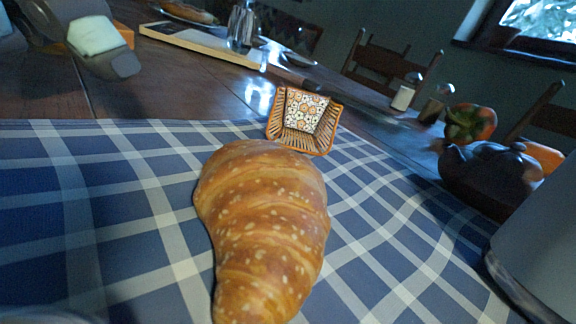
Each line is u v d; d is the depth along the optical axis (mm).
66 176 172
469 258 218
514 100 1422
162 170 199
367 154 342
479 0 1539
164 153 218
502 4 1595
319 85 536
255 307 112
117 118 246
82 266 129
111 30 145
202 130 269
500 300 189
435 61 973
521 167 278
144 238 148
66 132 207
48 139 196
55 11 128
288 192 142
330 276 161
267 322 113
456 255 216
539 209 178
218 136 268
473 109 473
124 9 692
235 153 165
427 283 181
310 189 152
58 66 304
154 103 294
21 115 214
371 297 157
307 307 140
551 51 1487
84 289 121
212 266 144
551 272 167
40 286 119
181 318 120
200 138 255
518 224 188
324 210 154
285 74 566
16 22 178
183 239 153
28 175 165
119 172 186
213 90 385
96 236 142
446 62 1627
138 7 782
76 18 135
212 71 467
